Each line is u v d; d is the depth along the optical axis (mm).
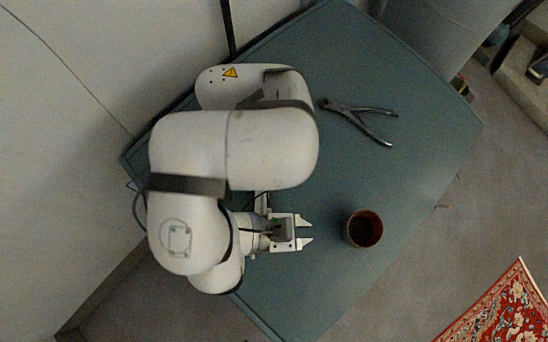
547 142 1861
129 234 1250
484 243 1645
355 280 656
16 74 364
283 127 269
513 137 1862
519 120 1908
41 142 505
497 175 1774
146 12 510
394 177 721
